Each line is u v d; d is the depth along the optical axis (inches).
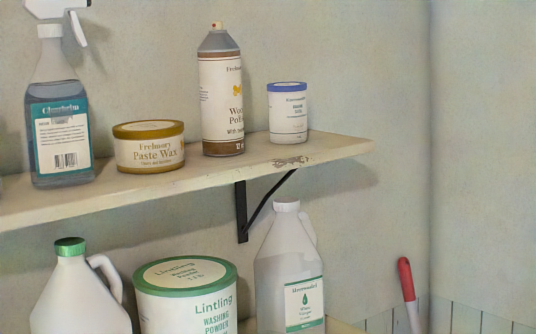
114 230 48.99
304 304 50.77
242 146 46.99
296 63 56.26
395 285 66.60
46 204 37.08
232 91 45.78
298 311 50.65
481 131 62.17
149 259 50.91
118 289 43.63
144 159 42.46
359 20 59.53
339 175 60.50
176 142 43.25
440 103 65.19
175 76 50.19
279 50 55.13
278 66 55.28
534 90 57.40
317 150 47.26
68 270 41.40
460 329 67.24
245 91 53.81
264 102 54.97
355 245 62.74
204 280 46.11
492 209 62.48
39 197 38.48
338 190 60.66
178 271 47.78
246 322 55.84
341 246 61.76
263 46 54.21
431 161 67.06
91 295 41.43
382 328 66.45
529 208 59.47
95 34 46.26
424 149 66.37
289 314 50.42
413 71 64.13
